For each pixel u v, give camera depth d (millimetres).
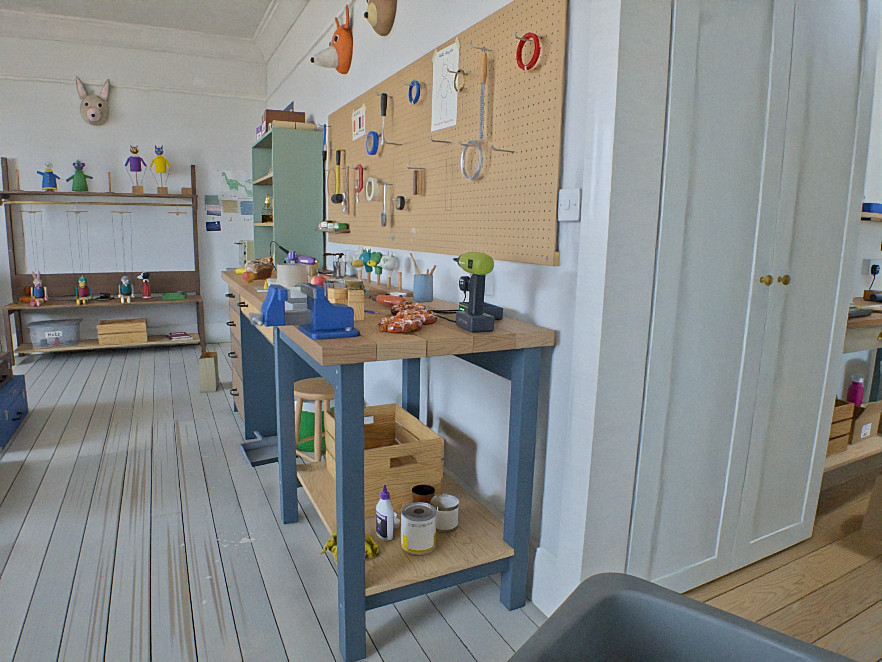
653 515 1659
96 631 1563
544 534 1732
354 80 3090
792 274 1790
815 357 1936
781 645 400
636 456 1583
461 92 1986
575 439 1538
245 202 5552
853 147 1844
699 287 1592
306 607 1721
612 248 1413
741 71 1531
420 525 1628
